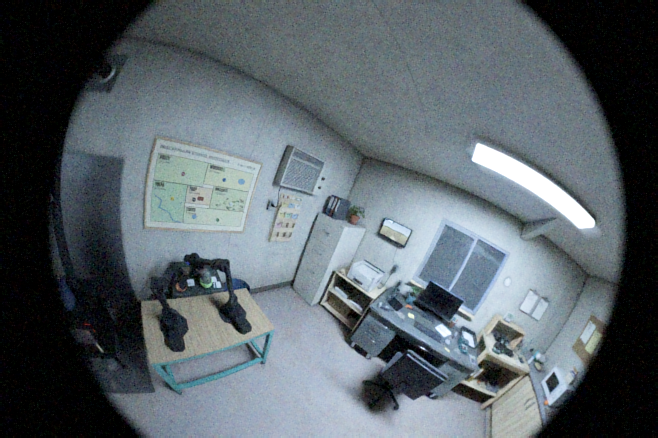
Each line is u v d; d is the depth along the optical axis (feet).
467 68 1.022
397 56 1.468
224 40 1.355
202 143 3.043
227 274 2.792
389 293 6.684
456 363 3.315
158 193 2.523
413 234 6.991
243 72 2.768
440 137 3.187
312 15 0.986
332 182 7.621
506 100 1.010
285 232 6.586
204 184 3.533
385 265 7.659
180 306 2.353
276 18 1.020
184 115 2.296
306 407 2.765
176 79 1.577
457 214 5.879
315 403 2.984
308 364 4.399
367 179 8.461
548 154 1.007
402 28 0.919
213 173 3.619
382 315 5.049
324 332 6.206
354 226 7.691
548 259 2.953
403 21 0.800
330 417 2.593
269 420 1.966
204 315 2.602
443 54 1.038
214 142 3.290
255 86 3.262
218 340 2.277
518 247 4.083
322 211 7.995
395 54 1.443
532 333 2.708
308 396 3.170
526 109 0.829
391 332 4.866
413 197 7.062
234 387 2.485
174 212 3.068
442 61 1.164
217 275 4.115
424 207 6.754
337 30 1.252
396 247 7.414
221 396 1.997
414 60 1.406
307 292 7.711
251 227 5.396
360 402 3.311
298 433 1.831
